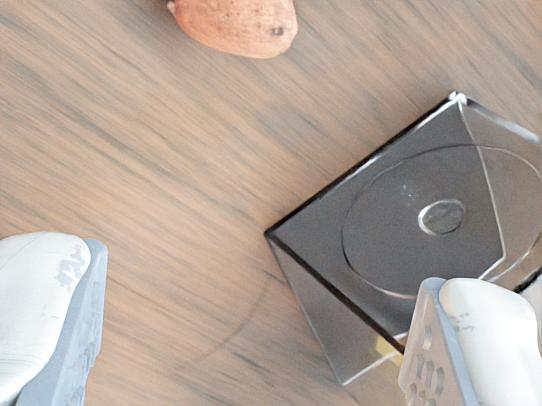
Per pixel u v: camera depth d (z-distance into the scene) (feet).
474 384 0.374
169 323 1.068
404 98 1.099
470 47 1.116
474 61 1.127
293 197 1.080
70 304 0.385
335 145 1.079
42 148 0.912
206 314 1.088
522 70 1.170
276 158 1.047
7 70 0.865
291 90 1.021
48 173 0.926
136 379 1.078
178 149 0.984
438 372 0.393
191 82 0.960
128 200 0.980
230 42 0.872
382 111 1.092
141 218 0.996
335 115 1.062
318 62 1.023
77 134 0.924
